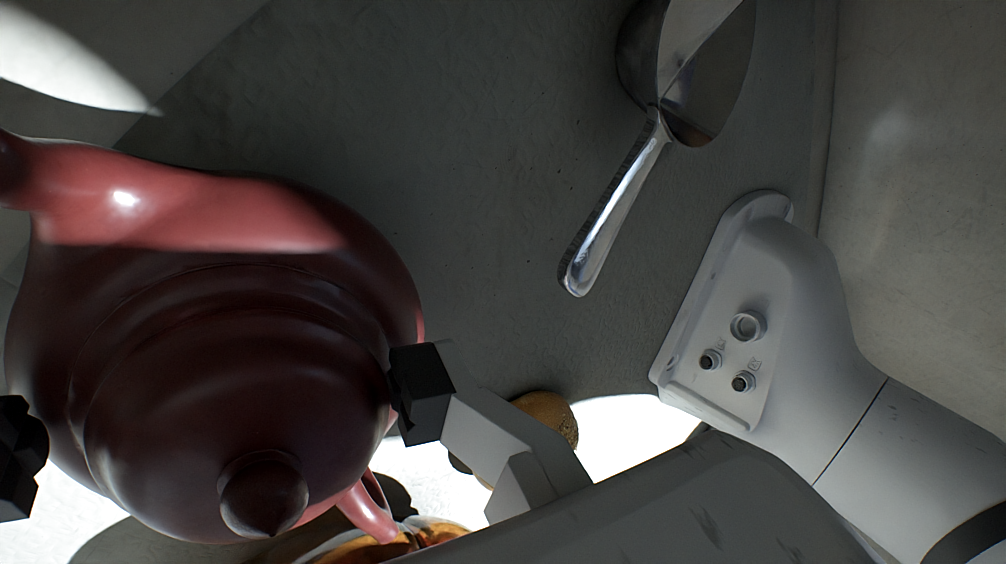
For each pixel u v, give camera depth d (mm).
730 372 294
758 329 264
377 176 137
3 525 108
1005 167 240
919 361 450
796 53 253
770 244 276
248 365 65
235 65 100
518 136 161
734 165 264
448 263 169
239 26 96
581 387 275
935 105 257
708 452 71
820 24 259
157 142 97
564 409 233
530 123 161
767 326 273
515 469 69
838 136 348
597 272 153
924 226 332
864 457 226
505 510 72
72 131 86
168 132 98
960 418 214
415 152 141
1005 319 314
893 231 366
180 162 103
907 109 277
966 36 210
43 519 116
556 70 156
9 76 74
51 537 120
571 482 69
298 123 116
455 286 177
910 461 208
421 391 81
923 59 243
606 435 338
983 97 225
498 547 51
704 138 179
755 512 61
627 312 265
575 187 190
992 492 173
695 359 319
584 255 144
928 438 208
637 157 148
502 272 188
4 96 74
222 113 104
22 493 54
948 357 405
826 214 427
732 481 66
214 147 106
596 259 149
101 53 83
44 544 119
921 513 195
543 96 159
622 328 270
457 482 246
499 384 224
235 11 95
